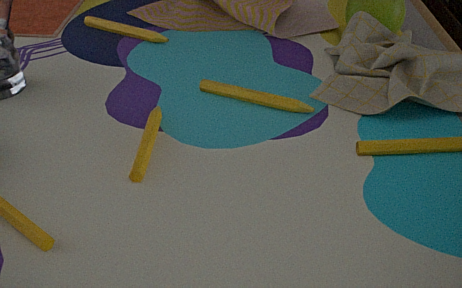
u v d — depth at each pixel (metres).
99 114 0.681
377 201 0.558
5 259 0.499
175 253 0.504
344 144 0.633
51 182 0.582
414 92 0.703
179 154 0.619
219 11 0.895
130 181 0.583
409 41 0.784
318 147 0.628
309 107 0.675
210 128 0.658
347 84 0.716
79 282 0.479
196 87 0.731
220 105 0.697
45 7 0.926
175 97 0.712
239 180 0.584
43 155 0.618
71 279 0.481
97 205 0.554
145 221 0.536
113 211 0.547
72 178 0.587
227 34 0.853
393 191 0.570
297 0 0.887
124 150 0.624
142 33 0.832
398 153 0.617
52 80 0.745
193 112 0.684
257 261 0.497
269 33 0.842
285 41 0.834
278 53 0.804
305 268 0.490
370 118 0.674
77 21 0.890
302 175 0.590
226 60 0.788
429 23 0.894
